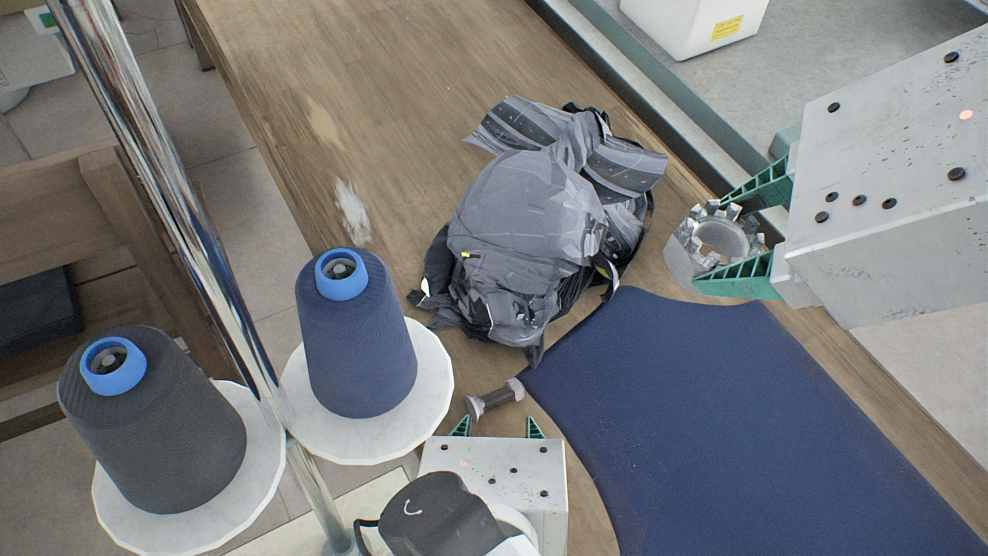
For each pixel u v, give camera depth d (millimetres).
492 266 673
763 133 904
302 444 406
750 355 757
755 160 895
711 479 676
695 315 786
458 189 890
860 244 303
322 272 343
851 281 321
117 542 371
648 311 788
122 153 848
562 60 1046
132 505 381
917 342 1662
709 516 655
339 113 967
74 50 204
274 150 923
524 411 714
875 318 333
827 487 674
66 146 1976
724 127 923
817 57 999
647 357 753
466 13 1110
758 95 948
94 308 1131
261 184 1909
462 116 968
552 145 735
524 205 648
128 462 324
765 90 954
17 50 1361
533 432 643
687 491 669
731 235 419
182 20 2163
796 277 337
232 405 416
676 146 975
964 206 272
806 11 1064
